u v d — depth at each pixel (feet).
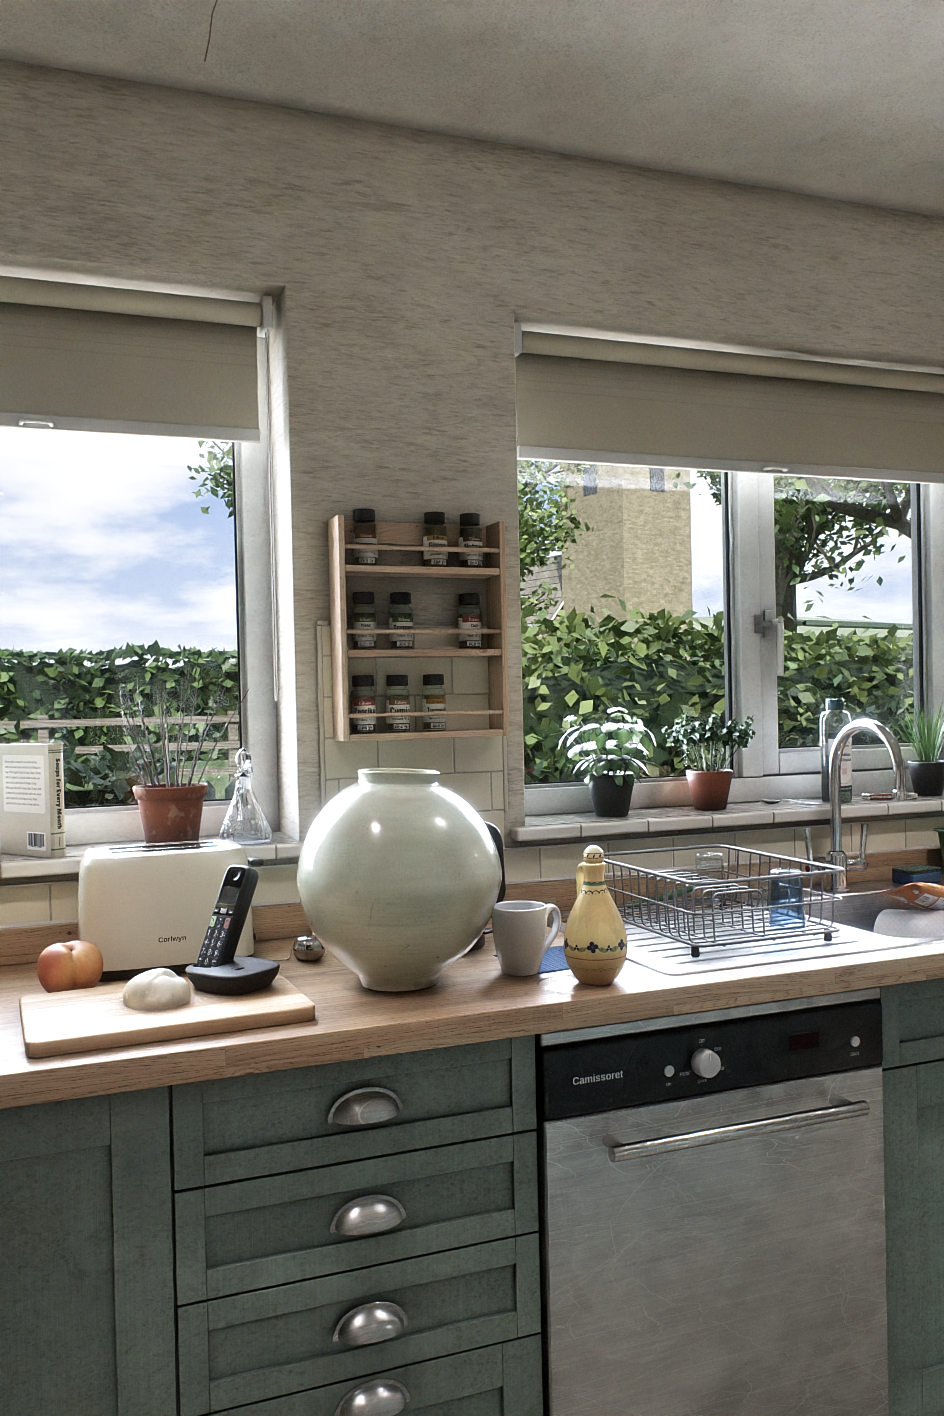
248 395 6.924
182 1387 4.679
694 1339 5.519
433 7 5.793
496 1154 5.178
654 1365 5.440
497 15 5.872
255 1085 4.780
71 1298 4.546
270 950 6.368
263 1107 4.818
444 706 6.899
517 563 7.279
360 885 5.082
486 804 7.180
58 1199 4.525
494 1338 5.180
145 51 6.125
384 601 6.961
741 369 8.080
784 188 7.960
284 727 7.074
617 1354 5.367
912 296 8.414
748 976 5.542
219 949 5.286
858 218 8.233
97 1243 4.580
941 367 8.749
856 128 7.137
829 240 8.142
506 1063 5.221
